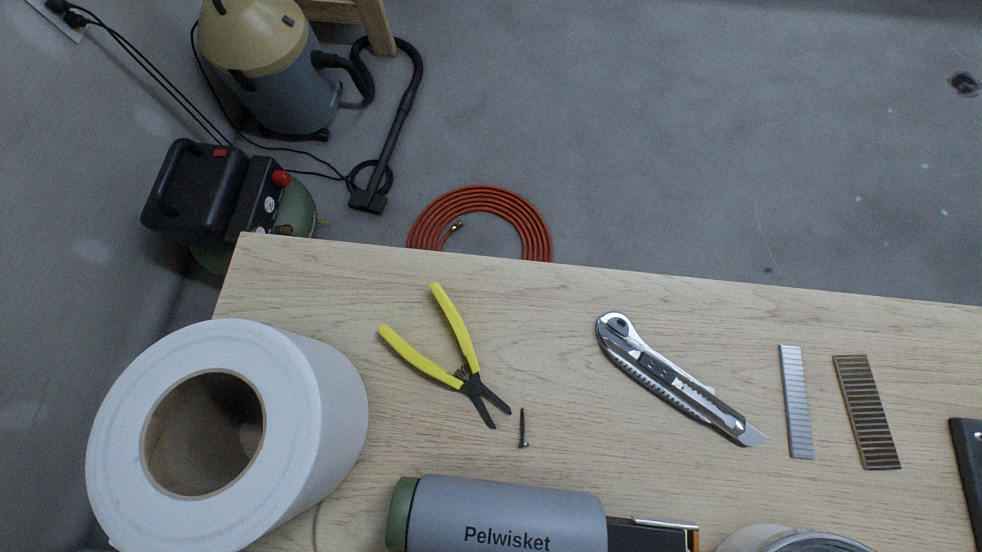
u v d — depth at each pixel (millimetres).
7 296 878
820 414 373
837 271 1364
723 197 1450
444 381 368
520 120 1549
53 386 987
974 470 349
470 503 303
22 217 891
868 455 360
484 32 1687
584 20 1710
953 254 1385
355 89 1591
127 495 255
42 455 978
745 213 1430
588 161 1493
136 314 1188
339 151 1501
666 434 367
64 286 989
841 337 396
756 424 370
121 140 1092
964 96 1596
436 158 1494
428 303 404
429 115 1554
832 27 1706
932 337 396
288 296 406
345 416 314
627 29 1696
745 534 329
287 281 411
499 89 1595
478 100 1577
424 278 412
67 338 1008
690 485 354
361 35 1678
